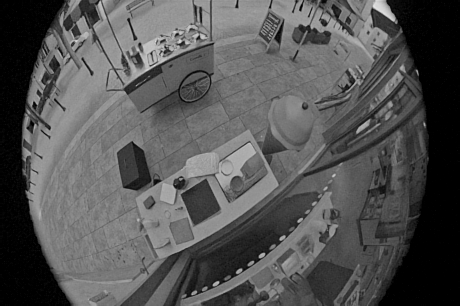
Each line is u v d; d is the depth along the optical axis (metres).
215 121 2.107
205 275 0.938
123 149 1.484
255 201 0.917
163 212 0.845
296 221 0.959
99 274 0.809
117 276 0.772
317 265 1.398
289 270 0.657
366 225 1.294
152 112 2.096
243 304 0.620
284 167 1.948
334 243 1.529
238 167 0.983
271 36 2.462
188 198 0.890
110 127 1.955
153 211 0.837
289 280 0.642
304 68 2.827
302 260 0.733
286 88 2.475
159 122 2.044
